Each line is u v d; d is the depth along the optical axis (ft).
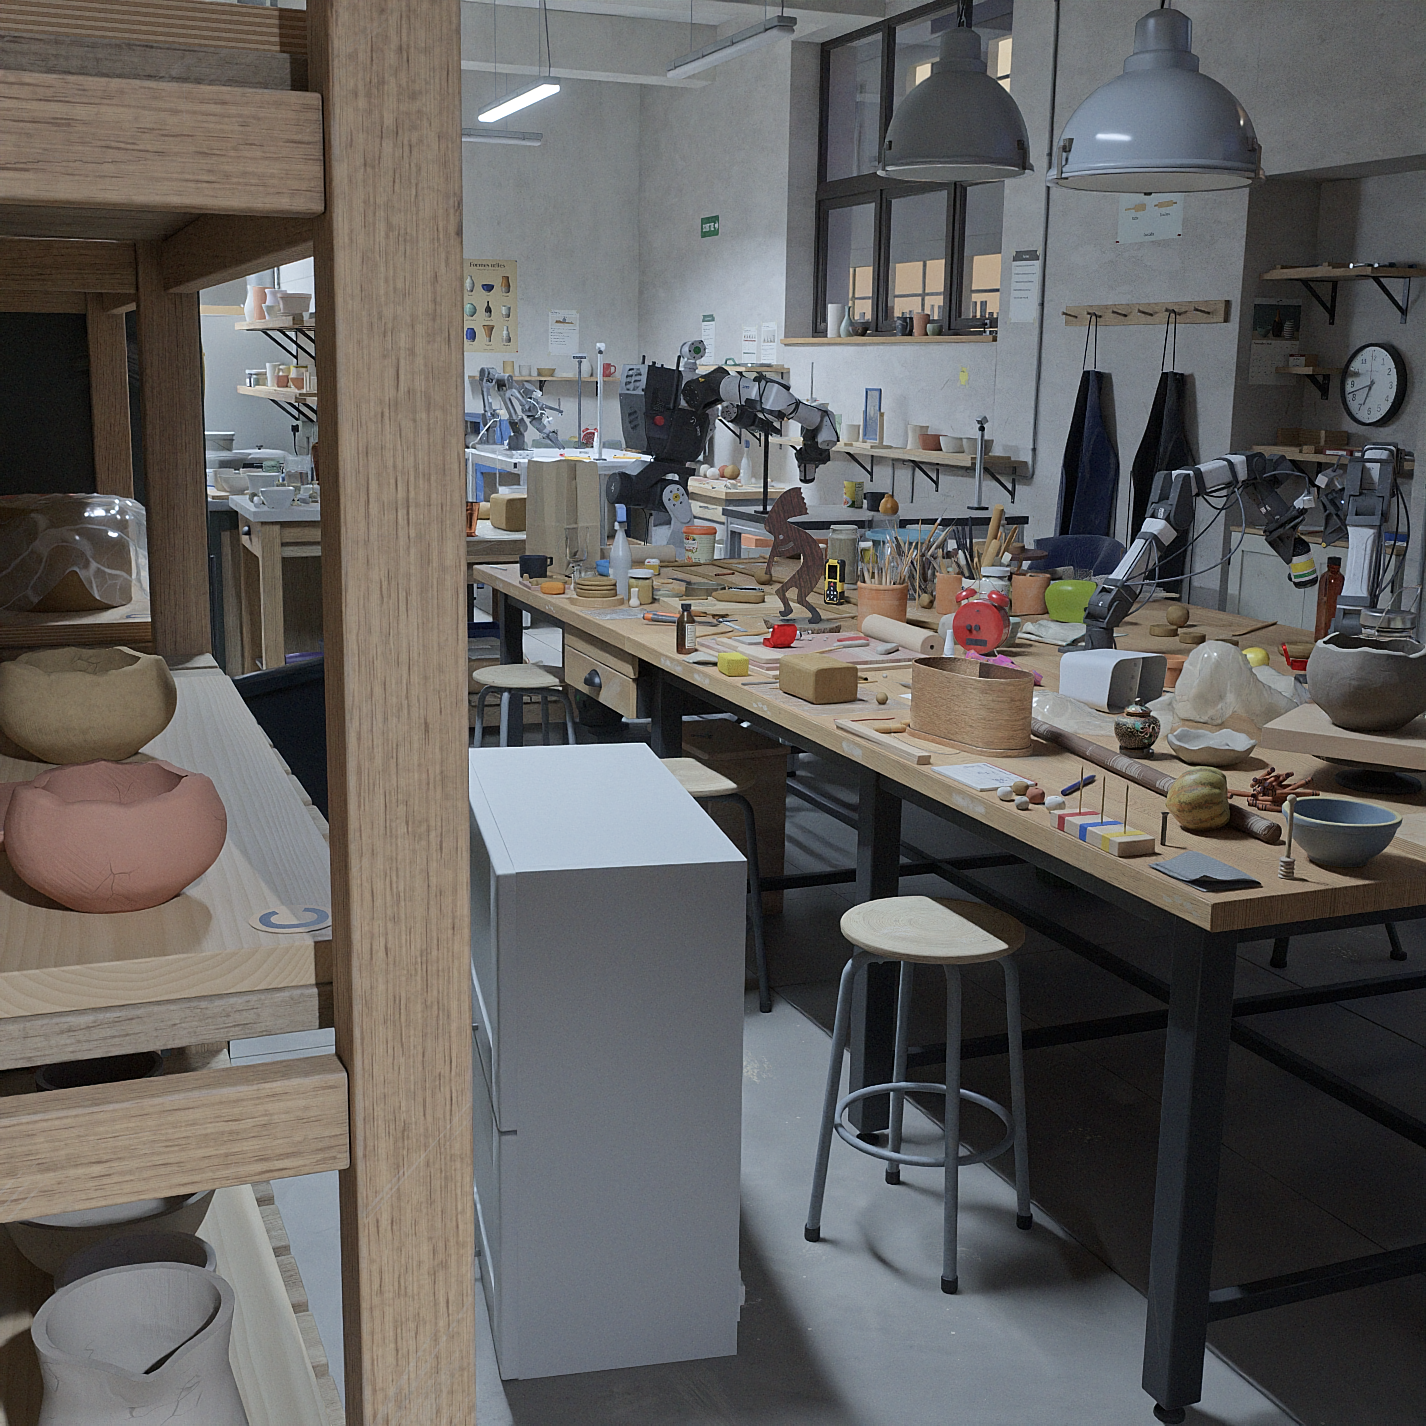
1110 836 7.636
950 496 26.132
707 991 7.950
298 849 2.635
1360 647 9.137
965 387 25.540
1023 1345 8.481
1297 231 19.897
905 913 9.371
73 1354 2.608
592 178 37.422
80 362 7.329
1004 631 12.659
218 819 2.350
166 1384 2.441
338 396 1.923
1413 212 18.627
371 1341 2.150
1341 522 12.875
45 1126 1.985
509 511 21.925
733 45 23.485
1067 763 9.363
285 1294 3.526
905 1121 10.970
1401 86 17.352
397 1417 2.183
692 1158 8.098
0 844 2.587
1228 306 19.969
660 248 36.867
